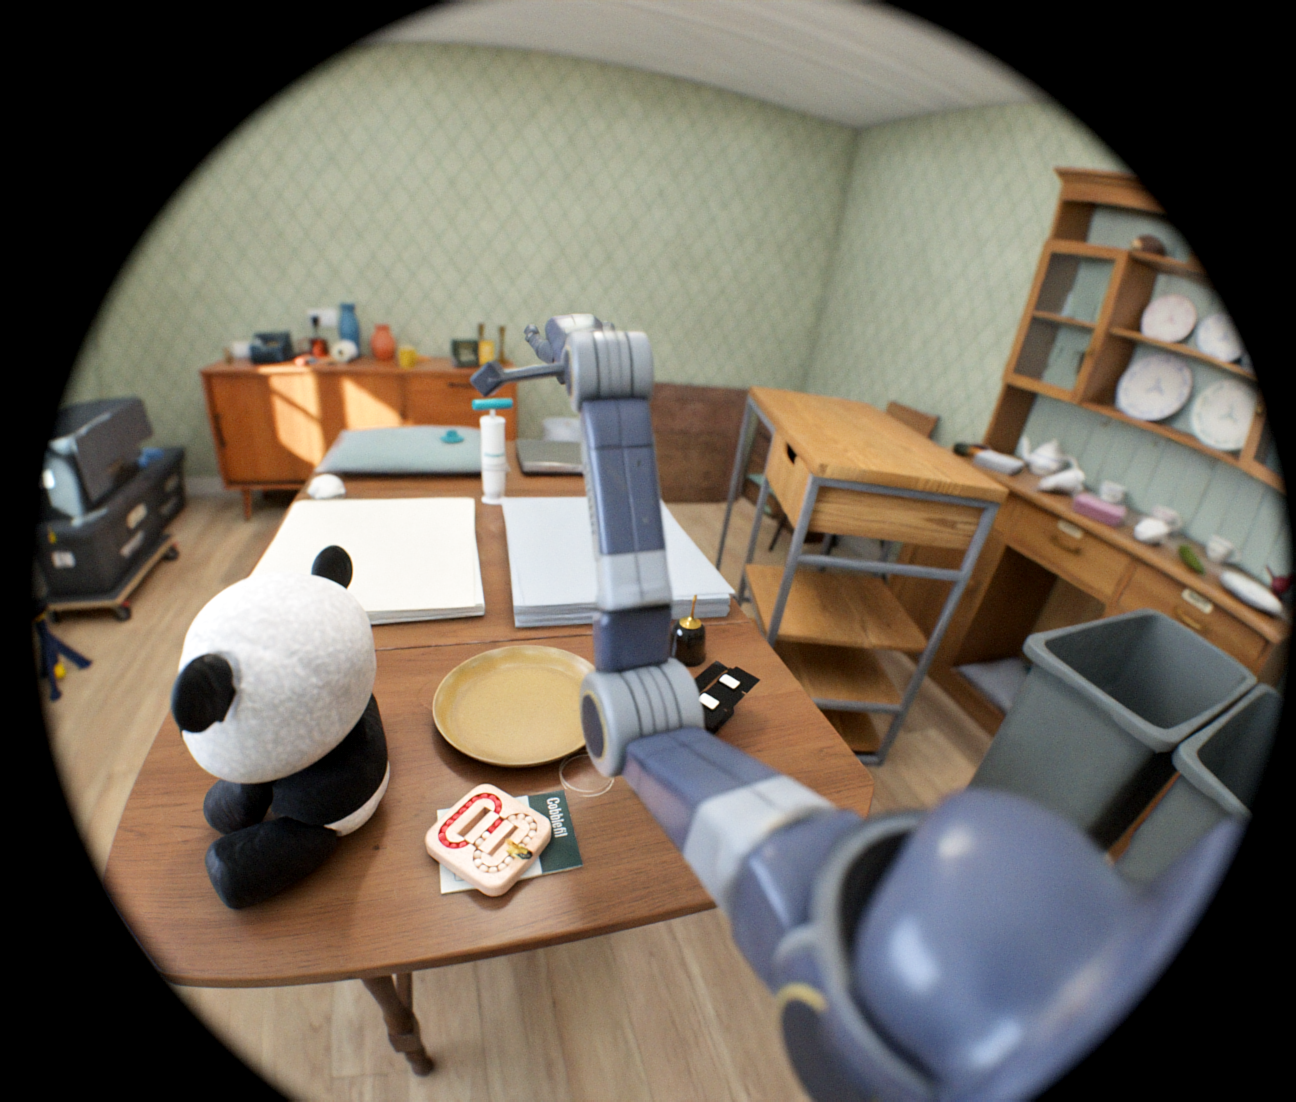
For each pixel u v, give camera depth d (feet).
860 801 2.314
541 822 1.959
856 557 10.752
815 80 7.687
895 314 9.502
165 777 1.899
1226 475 4.820
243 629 1.344
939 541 4.596
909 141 8.596
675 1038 3.410
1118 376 5.748
